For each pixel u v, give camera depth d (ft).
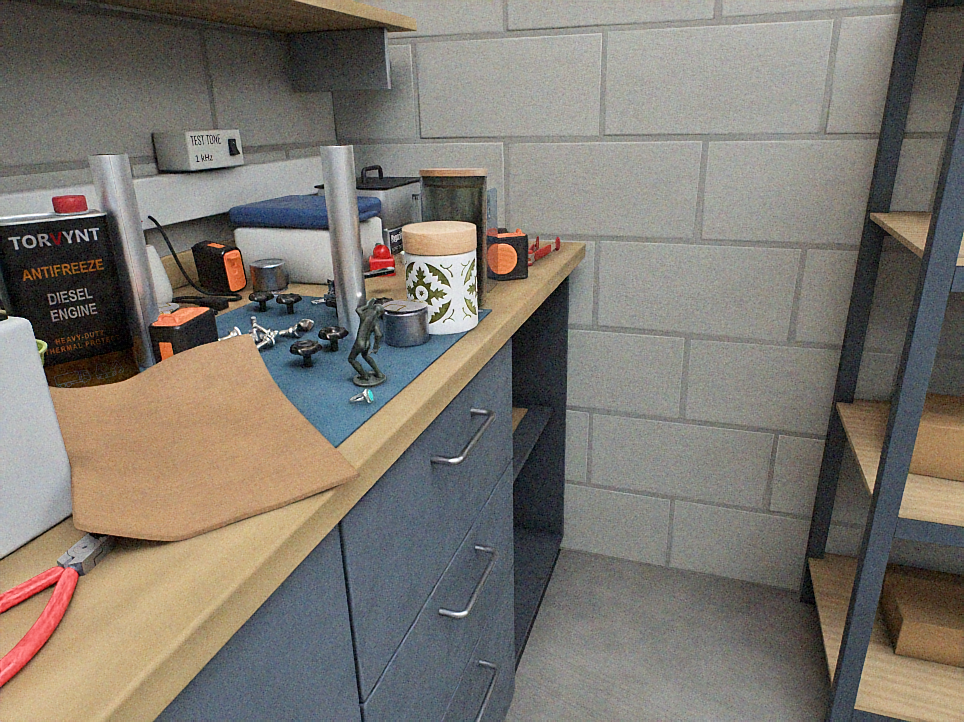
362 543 2.080
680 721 4.476
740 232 4.805
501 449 3.503
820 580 5.089
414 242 2.859
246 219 3.950
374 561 2.174
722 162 4.687
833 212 4.569
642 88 4.691
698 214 4.860
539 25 4.765
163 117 3.811
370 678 2.228
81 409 2.144
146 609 1.363
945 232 3.046
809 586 5.439
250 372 2.372
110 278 2.402
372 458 1.984
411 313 2.784
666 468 5.632
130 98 3.587
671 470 5.623
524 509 5.929
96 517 1.502
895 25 4.108
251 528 1.623
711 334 5.124
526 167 5.144
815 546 5.305
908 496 3.682
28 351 1.533
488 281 3.654
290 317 3.289
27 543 1.587
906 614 4.324
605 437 5.718
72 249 2.297
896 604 4.434
